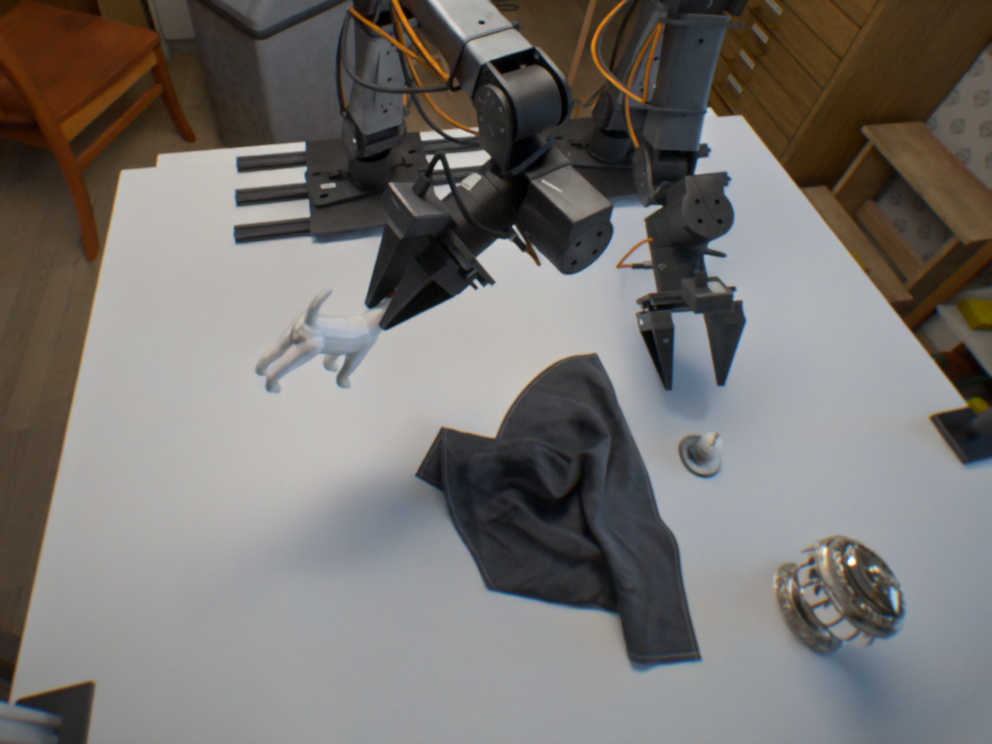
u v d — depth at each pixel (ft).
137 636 1.938
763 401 2.656
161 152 6.958
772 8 6.016
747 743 1.882
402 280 1.838
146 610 1.984
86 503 2.178
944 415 2.639
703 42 2.410
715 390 2.672
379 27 2.289
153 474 2.260
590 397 2.592
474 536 2.201
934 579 2.235
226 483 2.259
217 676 1.888
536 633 2.027
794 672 2.013
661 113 2.531
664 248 2.501
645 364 2.729
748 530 2.297
